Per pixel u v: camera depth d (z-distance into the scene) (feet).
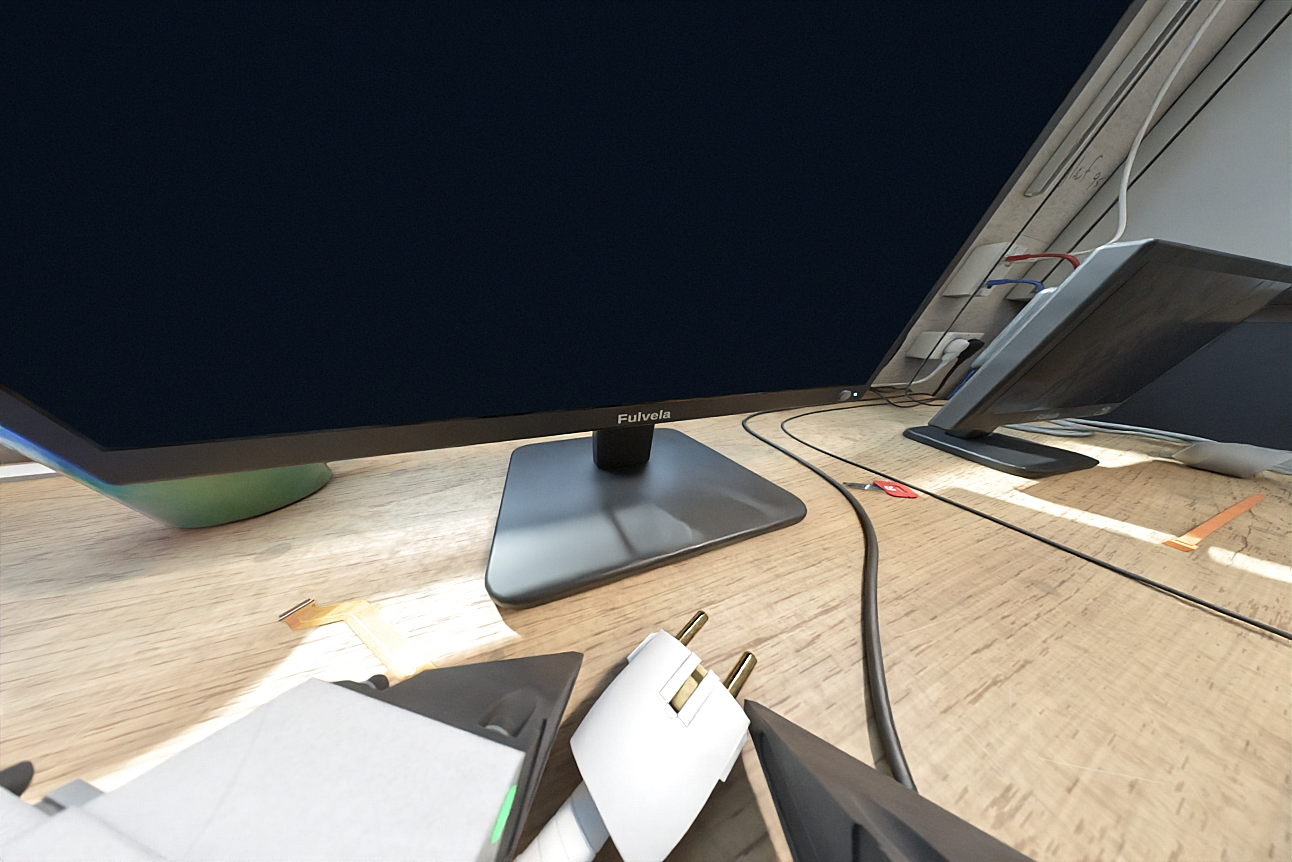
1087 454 0.922
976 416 0.702
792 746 0.198
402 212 0.254
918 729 0.282
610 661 0.330
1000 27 0.322
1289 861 0.216
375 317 0.295
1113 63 1.076
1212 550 0.526
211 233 0.226
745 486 0.636
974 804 0.238
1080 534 0.558
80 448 0.282
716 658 0.336
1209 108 1.238
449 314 0.316
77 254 0.211
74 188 0.194
